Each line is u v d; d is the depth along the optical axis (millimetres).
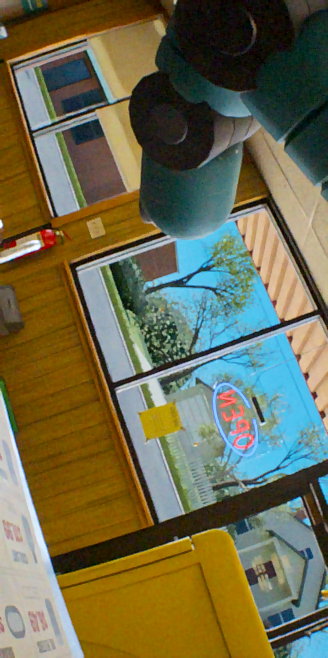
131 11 5384
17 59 5305
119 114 4950
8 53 5337
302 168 104
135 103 161
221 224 188
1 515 639
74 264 4519
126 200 4587
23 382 4198
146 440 4079
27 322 4337
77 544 3780
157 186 177
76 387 4140
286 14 84
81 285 4503
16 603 564
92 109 5024
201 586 1838
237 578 1816
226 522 3828
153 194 181
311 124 94
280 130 101
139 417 4137
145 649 1732
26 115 5080
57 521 3842
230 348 4218
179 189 172
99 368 4113
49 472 3958
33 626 582
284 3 83
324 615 3545
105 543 3820
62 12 5484
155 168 173
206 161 160
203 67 102
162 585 1866
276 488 3839
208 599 1804
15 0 5165
